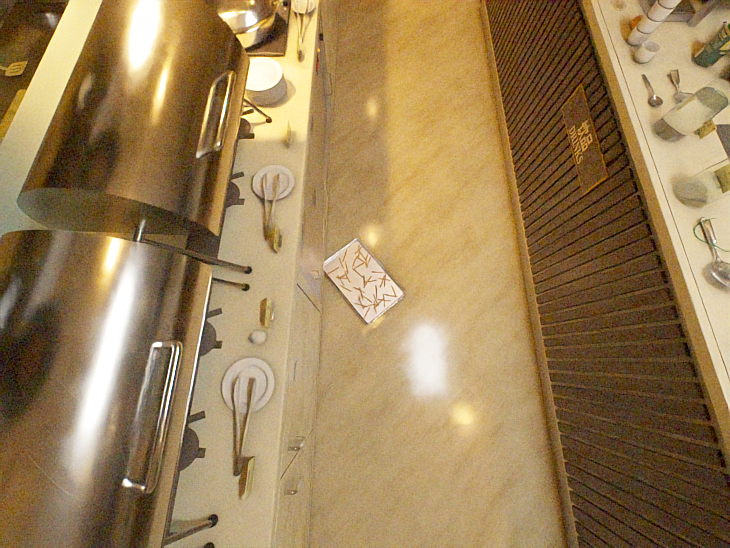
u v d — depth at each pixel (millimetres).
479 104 2254
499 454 1532
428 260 1865
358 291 1804
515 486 1488
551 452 1534
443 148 2130
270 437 817
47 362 452
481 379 1646
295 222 1022
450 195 2010
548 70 1574
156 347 548
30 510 406
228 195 891
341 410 1601
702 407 845
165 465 547
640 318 1036
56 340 462
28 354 447
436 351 1693
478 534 1428
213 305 933
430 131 2178
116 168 564
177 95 665
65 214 631
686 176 1001
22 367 441
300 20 1336
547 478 1498
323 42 1595
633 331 1061
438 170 2072
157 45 667
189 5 735
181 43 699
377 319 1752
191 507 768
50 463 426
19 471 410
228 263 900
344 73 2360
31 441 422
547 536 1424
